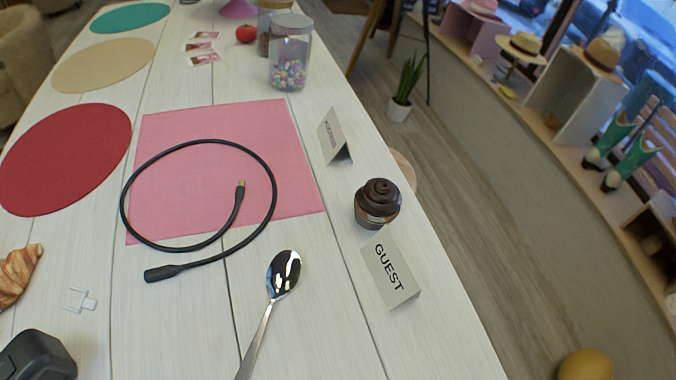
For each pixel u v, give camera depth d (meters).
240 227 0.386
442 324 0.343
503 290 1.213
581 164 1.186
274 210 0.411
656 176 1.310
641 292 0.832
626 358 0.861
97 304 0.280
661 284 0.806
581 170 1.165
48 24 2.273
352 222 0.421
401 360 0.309
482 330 0.343
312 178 0.460
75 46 0.631
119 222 0.353
